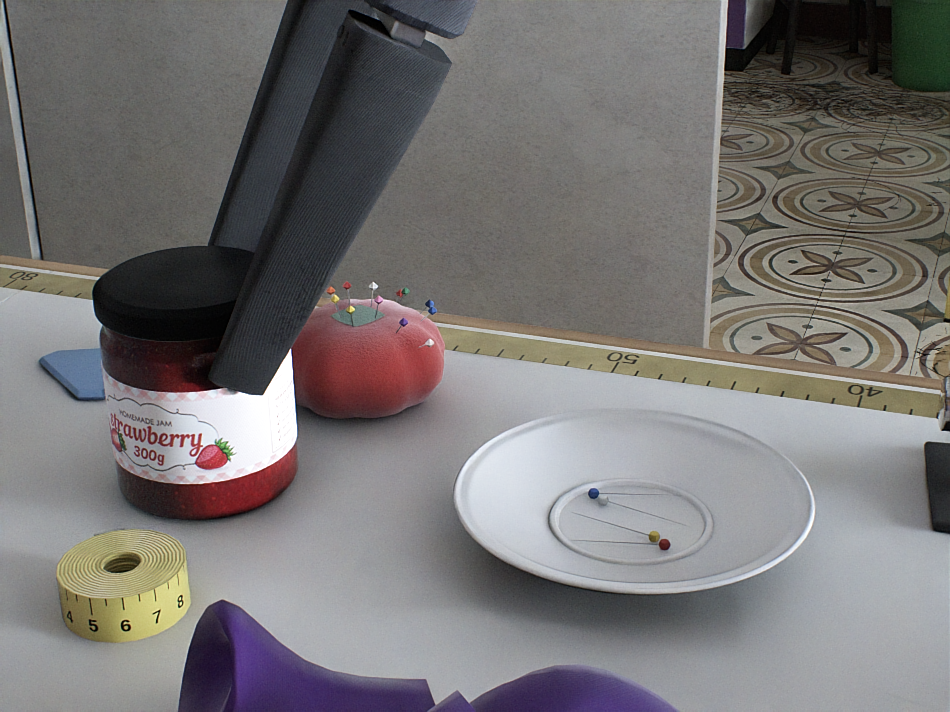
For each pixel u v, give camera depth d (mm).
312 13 516
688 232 1838
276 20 1915
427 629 463
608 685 370
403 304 2021
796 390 607
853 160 3718
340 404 575
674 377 619
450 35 442
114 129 2068
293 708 404
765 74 4479
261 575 491
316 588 484
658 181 1824
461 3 438
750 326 2821
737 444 532
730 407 595
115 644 458
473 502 499
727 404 597
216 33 1953
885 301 2918
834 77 4435
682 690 434
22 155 2134
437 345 593
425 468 554
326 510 528
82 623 459
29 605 478
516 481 520
